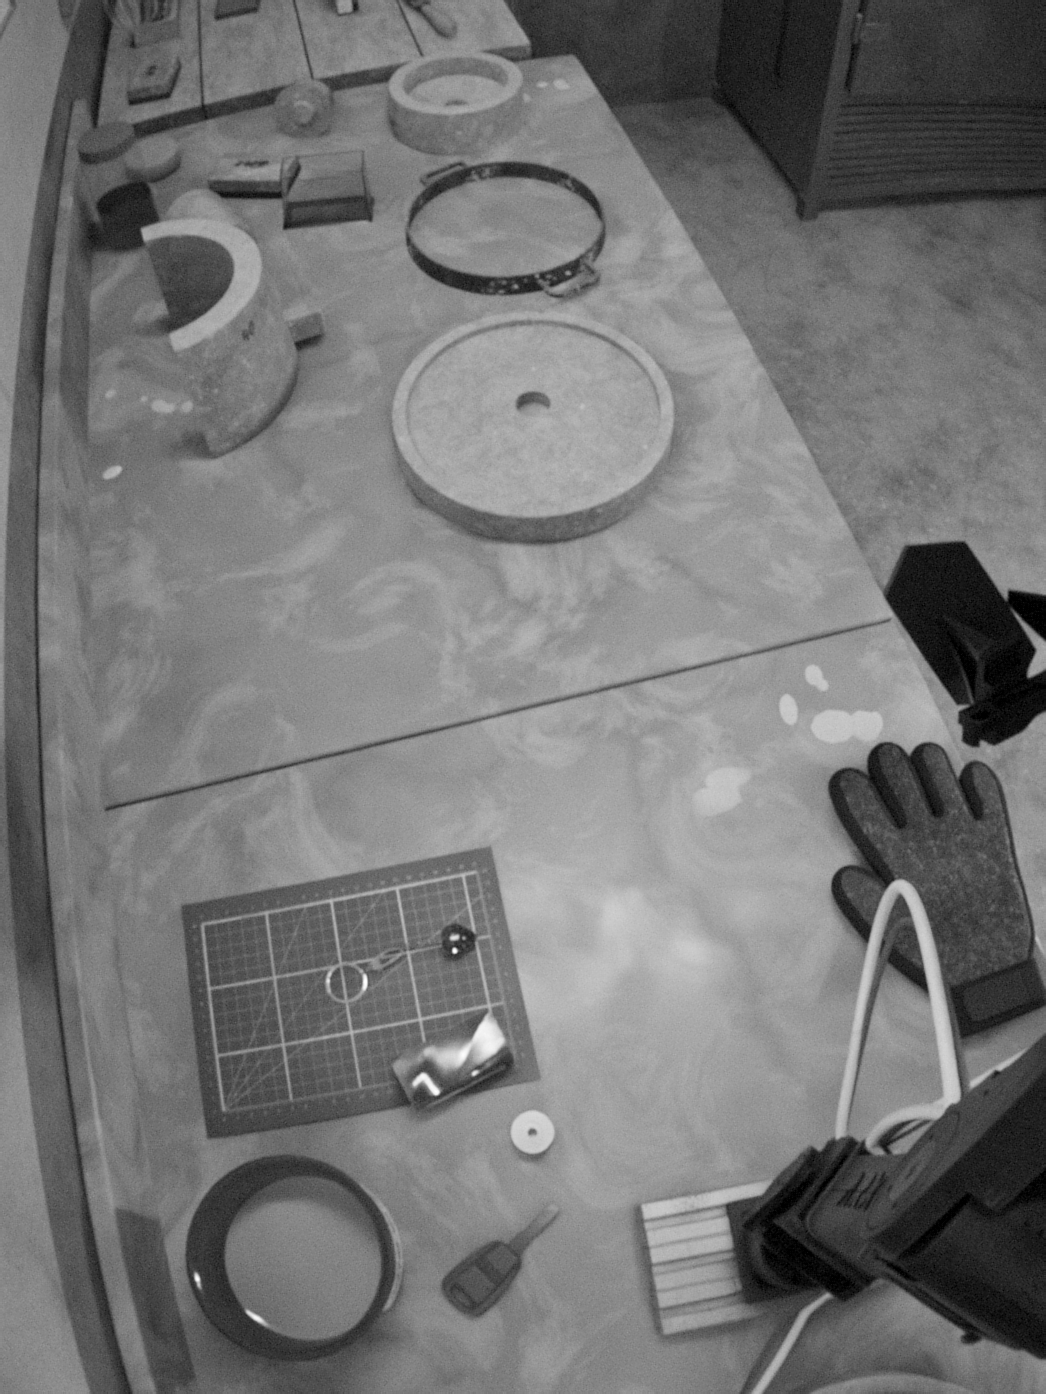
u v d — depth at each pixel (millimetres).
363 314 1083
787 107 2263
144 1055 725
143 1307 576
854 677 868
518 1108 709
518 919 775
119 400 1034
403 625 897
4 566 749
